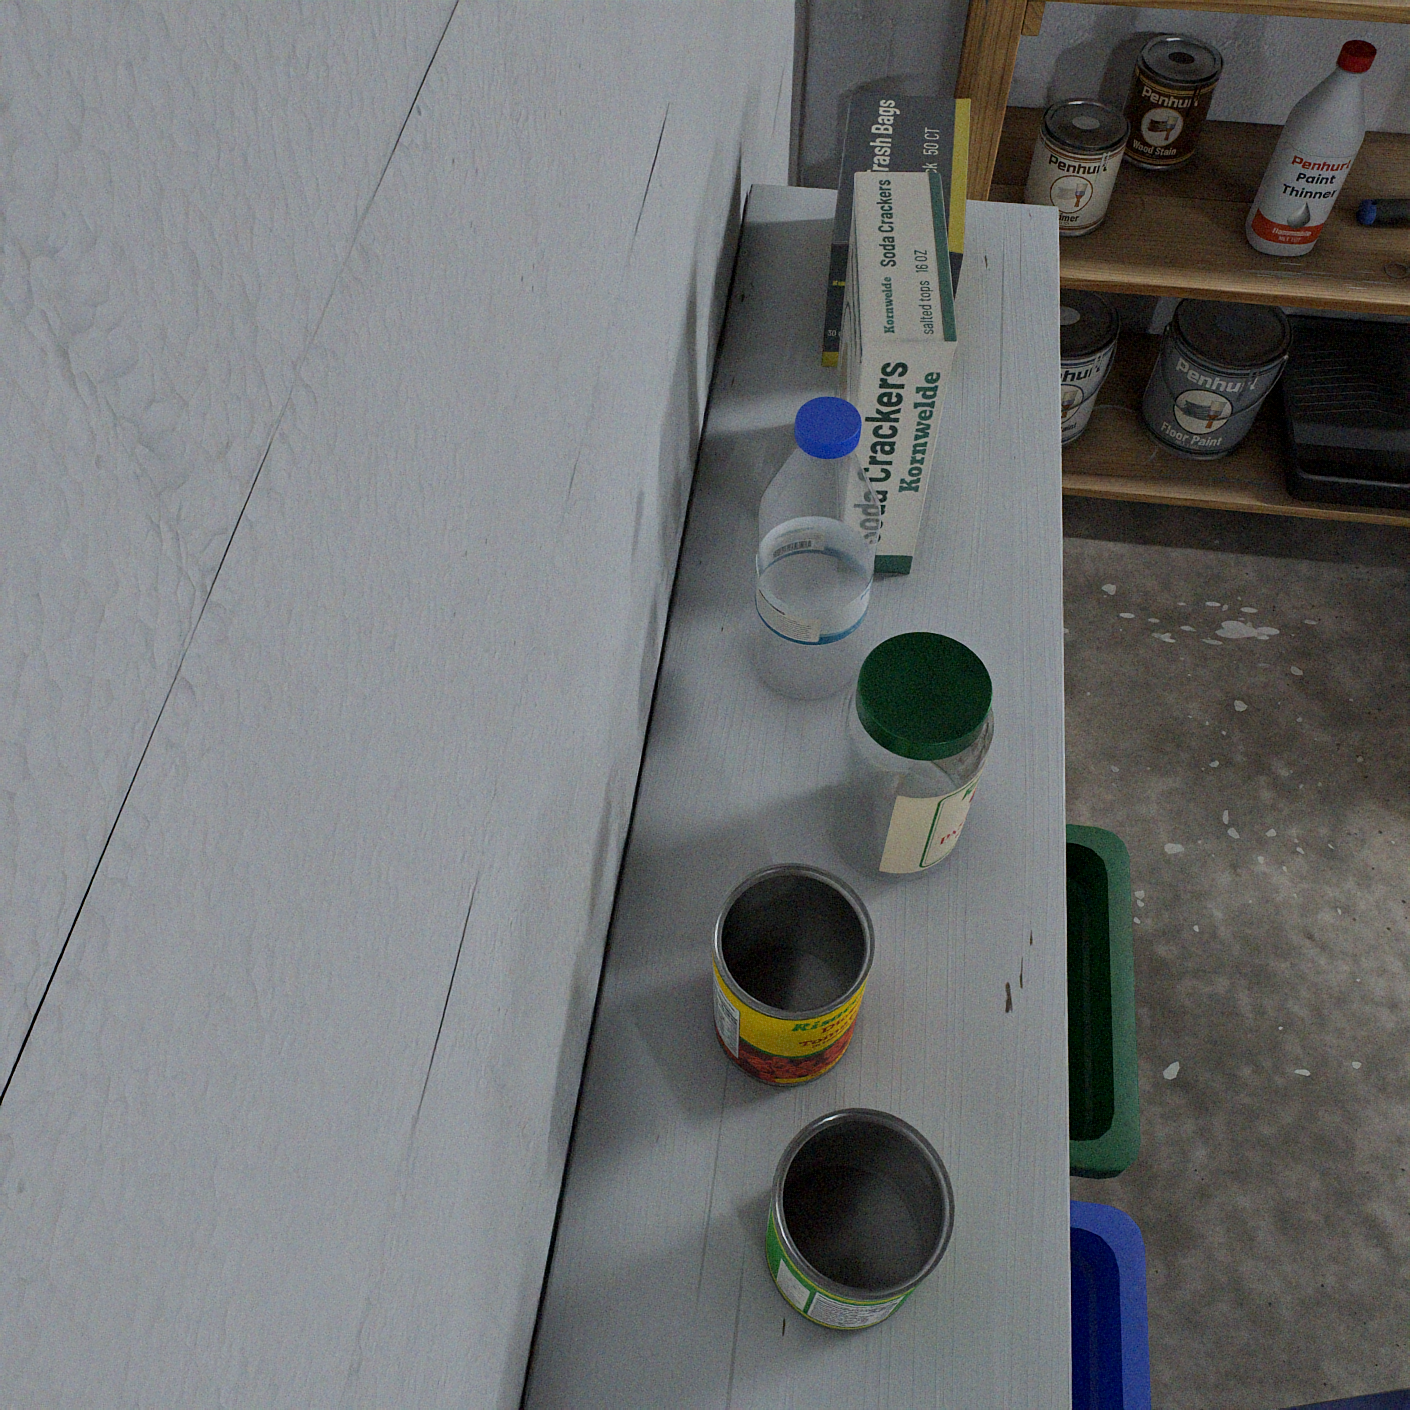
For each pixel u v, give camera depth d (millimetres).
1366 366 1984
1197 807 1773
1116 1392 1065
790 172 1601
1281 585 1970
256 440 220
